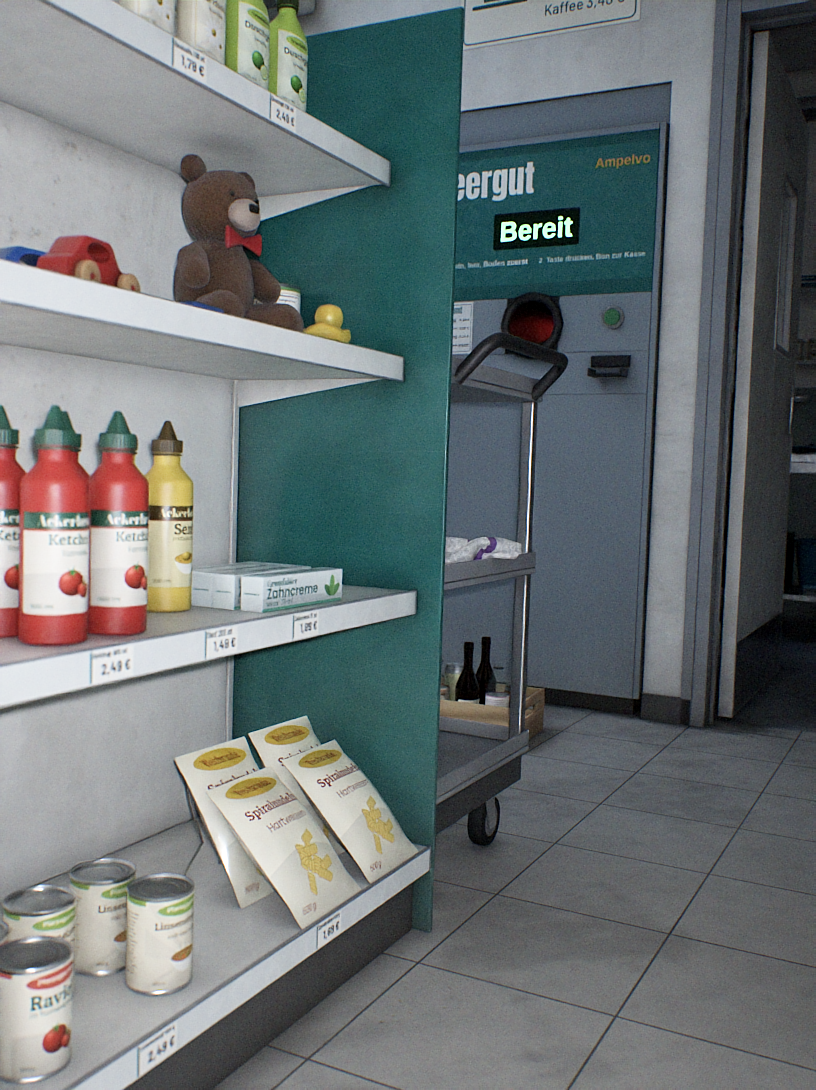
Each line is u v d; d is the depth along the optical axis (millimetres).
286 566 1503
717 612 3160
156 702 1650
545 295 3274
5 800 1394
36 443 1047
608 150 3175
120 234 1519
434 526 1630
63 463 1049
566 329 3261
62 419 1055
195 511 1706
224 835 1425
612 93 3193
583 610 3276
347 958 1495
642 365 3157
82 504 1053
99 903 1197
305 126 1417
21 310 1038
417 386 1632
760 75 3114
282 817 1426
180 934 1170
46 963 1004
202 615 1299
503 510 3385
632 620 3206
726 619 3229
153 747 1650
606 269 3194
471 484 3433
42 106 1333
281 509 1759
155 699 1647
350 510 1698
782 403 3759
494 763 1919
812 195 5535
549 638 3332
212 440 1734
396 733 1677
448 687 2924
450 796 1756
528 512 2020
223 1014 1185
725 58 3018
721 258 3048
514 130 3342
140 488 1122
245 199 1437
